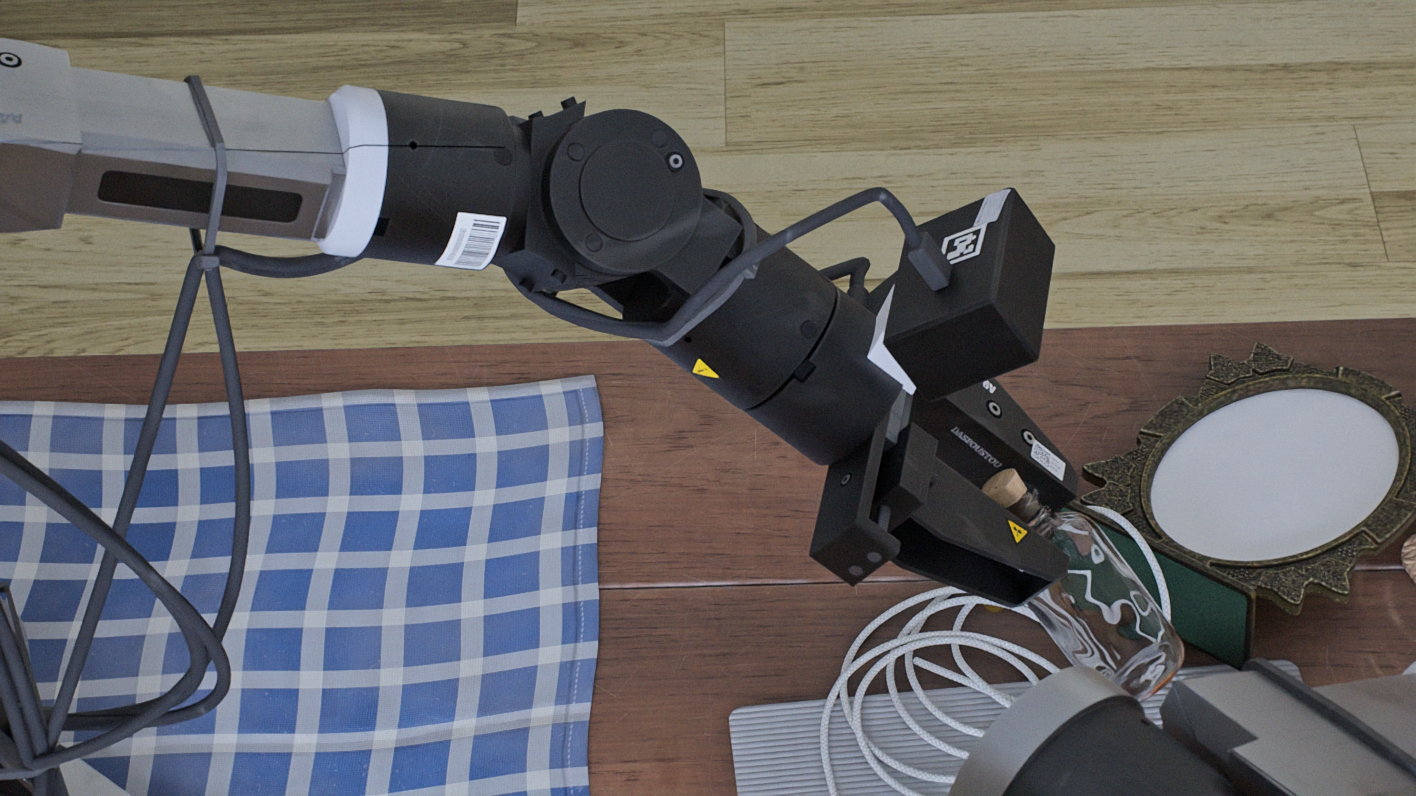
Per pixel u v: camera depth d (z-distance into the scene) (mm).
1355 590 1338
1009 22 2866
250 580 1365
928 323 989
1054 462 1096
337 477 1411
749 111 2782
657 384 1451
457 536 1380
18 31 2909
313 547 1379
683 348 1022
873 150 2734
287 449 1426
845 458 1040
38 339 2587
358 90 975
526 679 1315
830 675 1313
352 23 2902
